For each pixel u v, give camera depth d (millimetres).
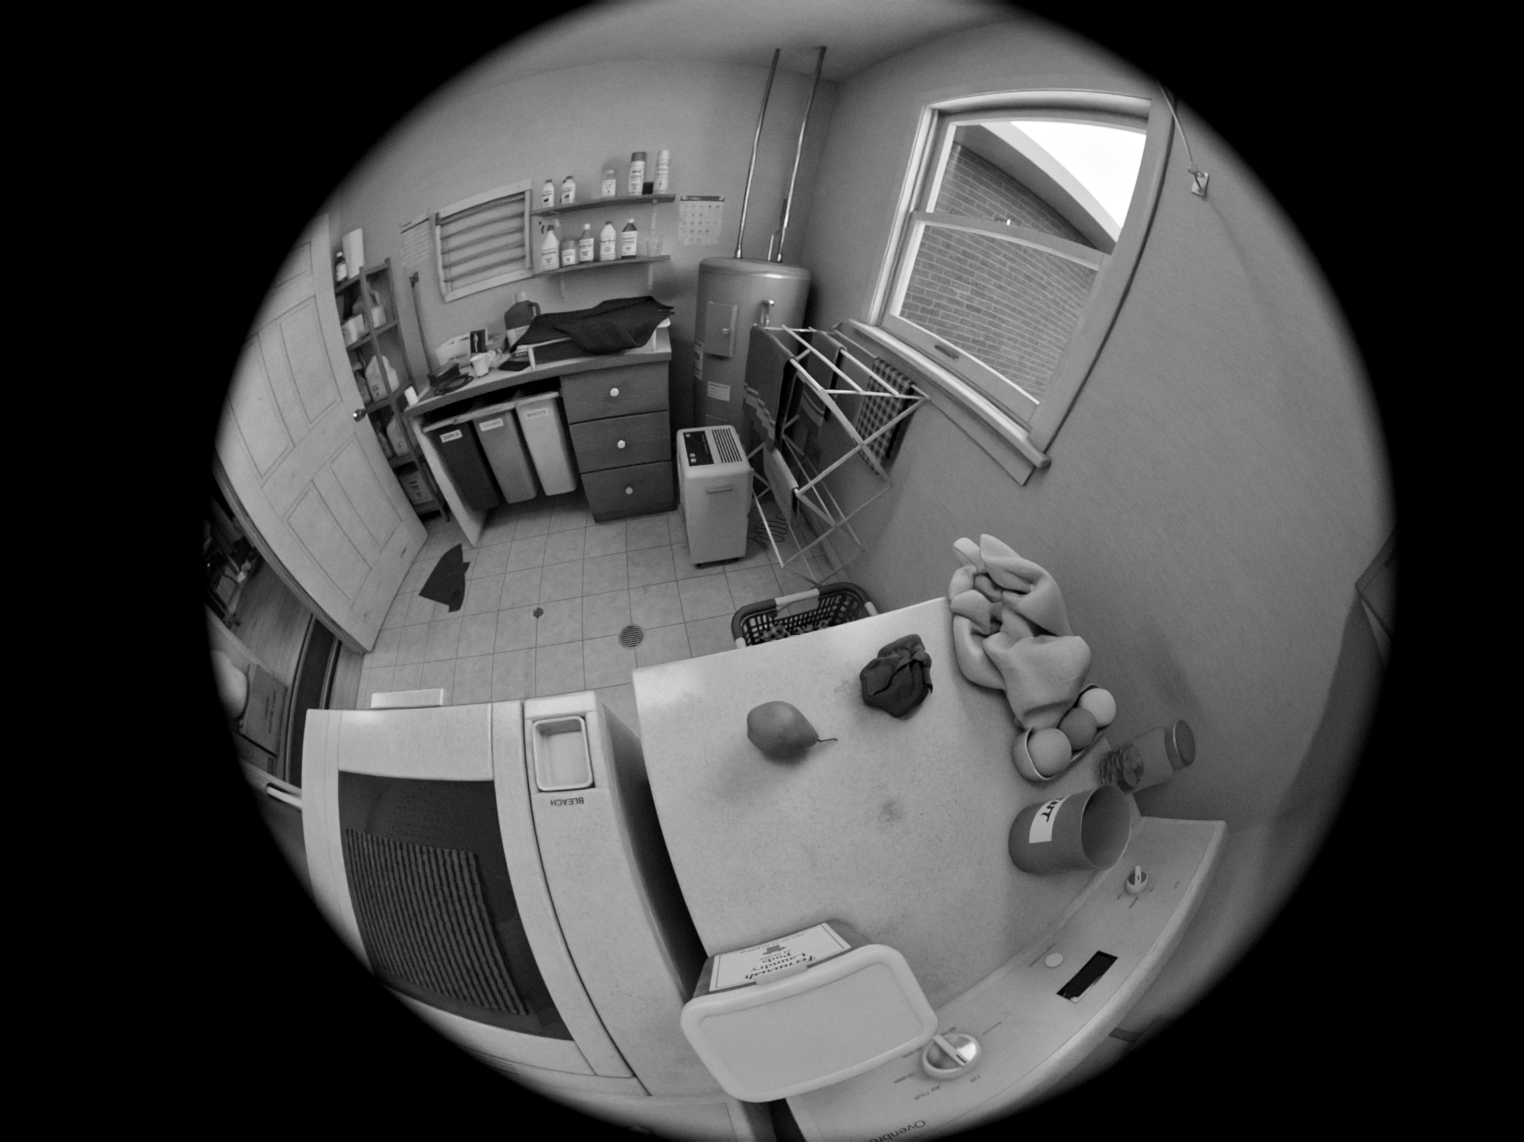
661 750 357
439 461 1090
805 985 128
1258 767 182
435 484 1531
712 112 701
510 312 1039
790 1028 98
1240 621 281
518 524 1626
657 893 298
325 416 482
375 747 206
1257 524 243
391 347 806
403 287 635
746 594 1618
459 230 618
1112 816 252
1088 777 381
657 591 1542
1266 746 180
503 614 1281
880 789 366
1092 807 286
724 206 1156
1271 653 212
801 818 333
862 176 866
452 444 1062
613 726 424
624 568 1587
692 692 412
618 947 187
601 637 1341
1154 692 450
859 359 1264
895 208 799
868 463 1249
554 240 891
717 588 1612
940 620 548
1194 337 267
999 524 832
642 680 408
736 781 351
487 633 1201
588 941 181
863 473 1411
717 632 1468
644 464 1579
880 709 437
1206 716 327
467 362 1051
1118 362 434
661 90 515
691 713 394
